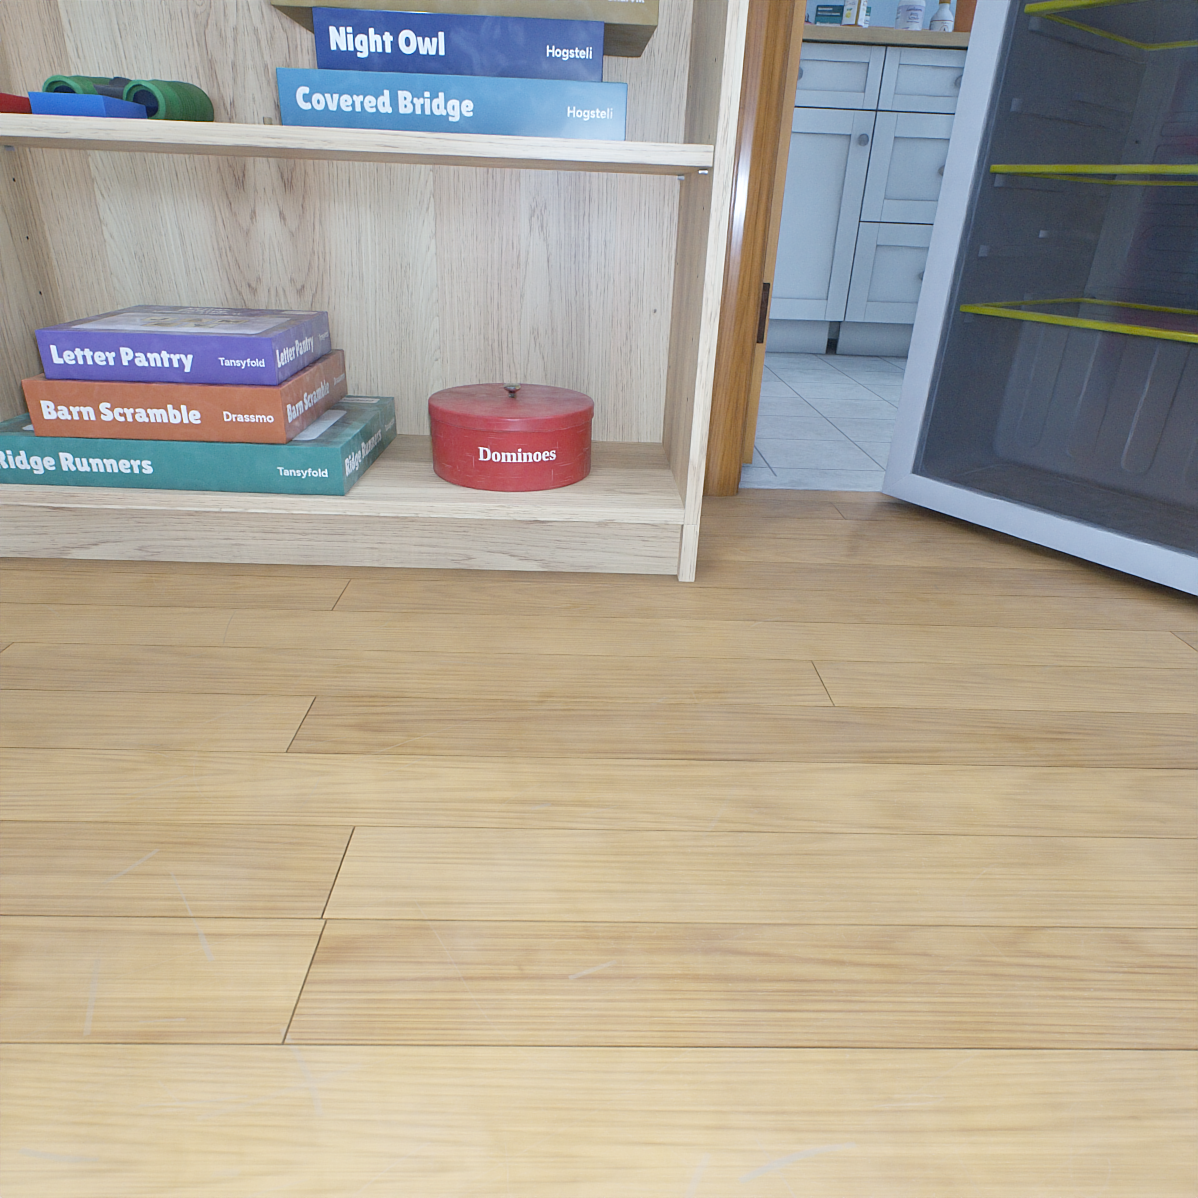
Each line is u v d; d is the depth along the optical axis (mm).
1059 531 1062
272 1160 375
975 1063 432
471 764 644
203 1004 446
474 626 852
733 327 1163
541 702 728
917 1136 396
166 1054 419
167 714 689
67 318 1111
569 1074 418
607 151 789
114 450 910
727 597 940
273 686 735
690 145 788
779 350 2606
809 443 1584
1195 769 676
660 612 898
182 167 1039
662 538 972
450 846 562
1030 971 486
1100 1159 390
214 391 888
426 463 1061
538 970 474
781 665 803
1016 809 620
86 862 536
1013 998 469
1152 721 738
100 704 699
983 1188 376
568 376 1158
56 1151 375
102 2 965
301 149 799
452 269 1096
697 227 894
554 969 475
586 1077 417
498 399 1001
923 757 675
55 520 947
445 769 637
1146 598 982
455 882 532
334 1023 439
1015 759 678
